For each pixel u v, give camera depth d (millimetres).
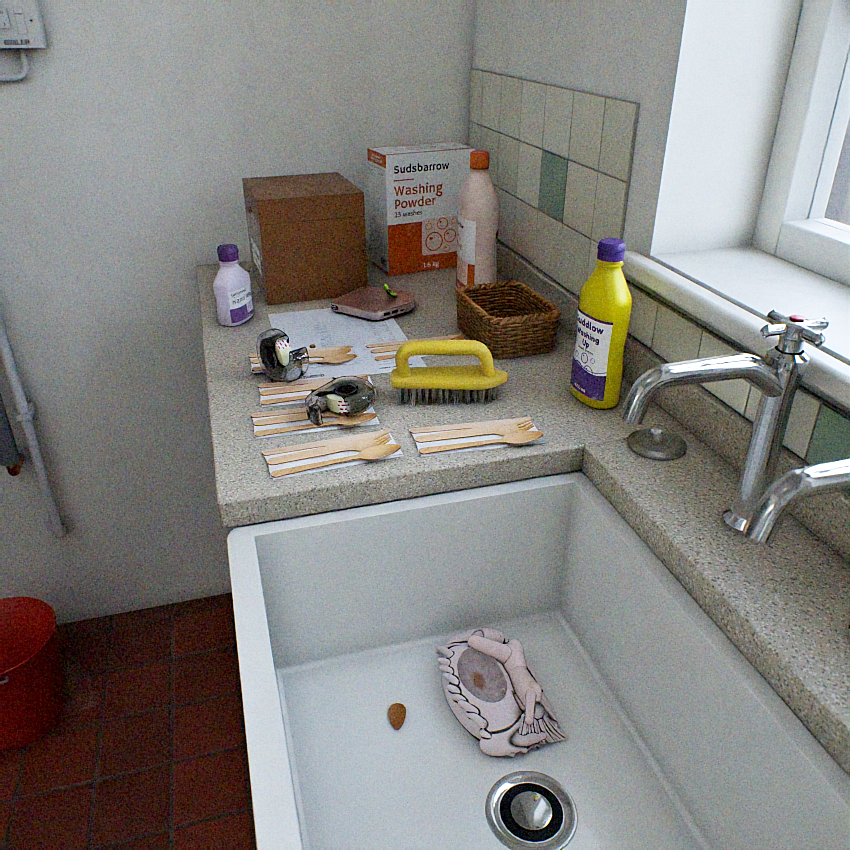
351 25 1476
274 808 561
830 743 596
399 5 1483
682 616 746
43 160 1437
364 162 1604
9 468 1613
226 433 974
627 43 1019
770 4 918
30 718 1586
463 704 864
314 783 815
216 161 1523
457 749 852
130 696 1729
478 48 1531
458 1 1509
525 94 1330
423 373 1047
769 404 724
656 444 932
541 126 1287
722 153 994
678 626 755
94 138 1444
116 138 1454
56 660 1614
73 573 1873
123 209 1516
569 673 948
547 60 1249
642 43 986
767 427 734
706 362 681
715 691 708
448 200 1516
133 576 1925
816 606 693
